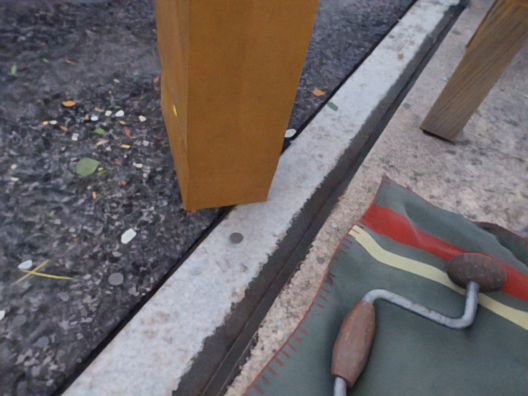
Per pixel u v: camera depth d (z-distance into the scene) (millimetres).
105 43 749
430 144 727
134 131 614
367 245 530
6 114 588
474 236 569
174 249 489
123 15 822
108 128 607
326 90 787
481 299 518
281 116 453
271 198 575
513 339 489
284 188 593
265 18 372
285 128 468
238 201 550
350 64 867
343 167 648
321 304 456
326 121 722
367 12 1047
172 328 427
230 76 402
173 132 574
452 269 502
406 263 534
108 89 667
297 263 514
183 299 450
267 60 401
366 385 421
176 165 575
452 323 450
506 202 656
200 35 357
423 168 679
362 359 405
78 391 379
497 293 528
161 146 603
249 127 458
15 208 490
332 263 508
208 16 348
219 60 383
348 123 730
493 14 635
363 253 521
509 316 507
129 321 430
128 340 413
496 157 731
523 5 618
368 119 748
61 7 794
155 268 468
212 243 506
